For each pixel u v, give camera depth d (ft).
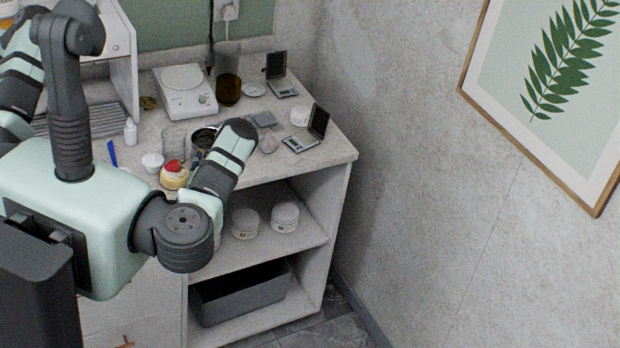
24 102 4.465
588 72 4.959
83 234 3.843
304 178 8.047
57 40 3.370
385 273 8.274
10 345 4.164
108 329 6.915
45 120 6.594
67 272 3.785
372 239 8.372
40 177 3.957
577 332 5.689
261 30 7.964
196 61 7.752
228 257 7.413
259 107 7.277
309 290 8.640
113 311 6.773
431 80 6.668
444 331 7.426
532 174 5.747
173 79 7.087
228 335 8.132
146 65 7.473
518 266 6.150
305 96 7.543
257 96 7.372
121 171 4.124
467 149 6.418
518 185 5.923
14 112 4.394
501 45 5.666
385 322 8.541
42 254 3.742
